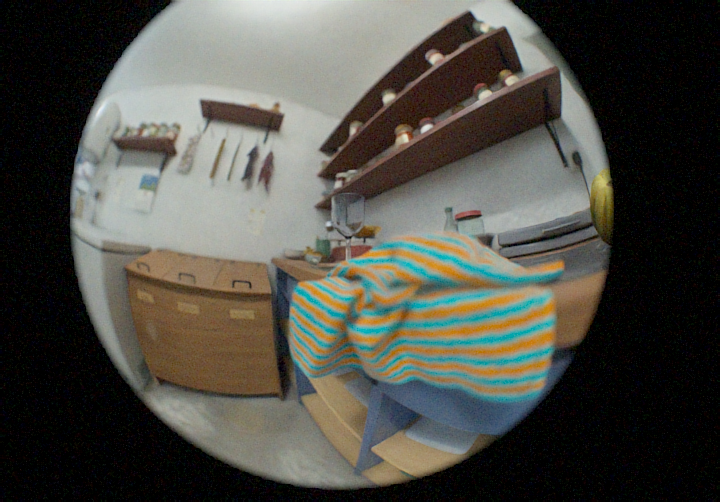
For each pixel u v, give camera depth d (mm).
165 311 335
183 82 725
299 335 139
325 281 173
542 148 223
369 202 1103
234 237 961
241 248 973
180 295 408
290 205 1226
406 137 586
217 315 482
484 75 323
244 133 1113
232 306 532
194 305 435
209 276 573
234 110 941
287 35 683
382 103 894
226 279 609
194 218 820
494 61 231
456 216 377
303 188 1312
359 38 752
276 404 425
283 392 544
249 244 1008
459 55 293
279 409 391
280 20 530
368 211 1100
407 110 651
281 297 1008
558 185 180
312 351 124
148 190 595
